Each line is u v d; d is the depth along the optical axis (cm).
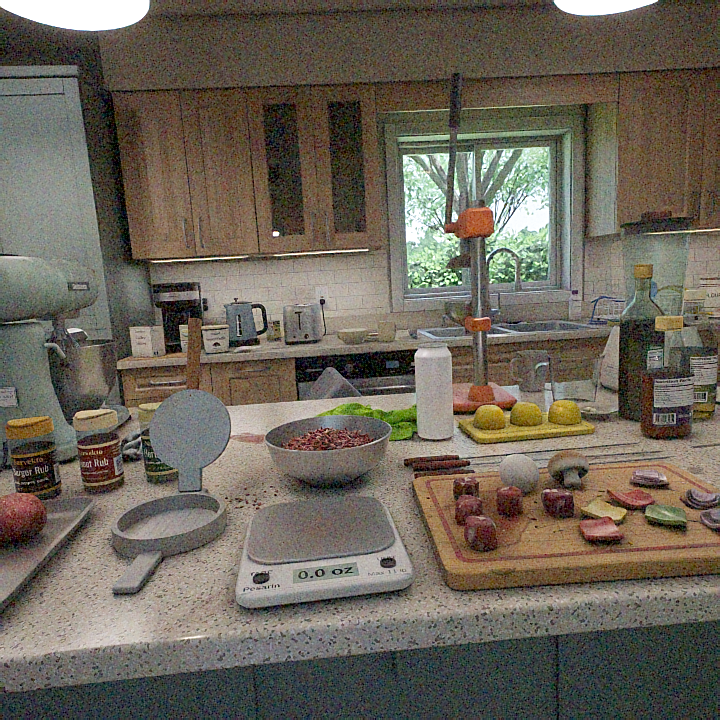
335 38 251.5
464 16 254.0
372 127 259.9
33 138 224.9
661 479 66.7
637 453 83.0
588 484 68.2
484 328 111.8
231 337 269.4
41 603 52.6
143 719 74.6
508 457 67.4
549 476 71.5
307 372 246.2
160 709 74.5
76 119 224.3
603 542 53.7
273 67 251.5
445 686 77.1
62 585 55.6
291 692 75.5
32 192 228.0
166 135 254.8
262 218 262.7
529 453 86.9
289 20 249.0
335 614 47.9
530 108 295.9
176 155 255.7
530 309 310.5
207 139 255.9
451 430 96.5
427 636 47.1
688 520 57.2
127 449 96.7
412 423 105.9
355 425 89.4
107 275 237.4
